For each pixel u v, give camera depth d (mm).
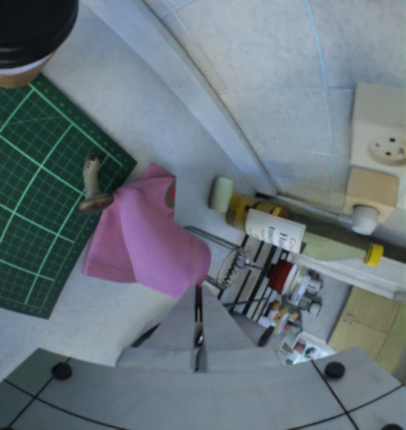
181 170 284
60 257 179
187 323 90
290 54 134
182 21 141
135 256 183
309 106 180
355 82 124
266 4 99
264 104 211
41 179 150
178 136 263
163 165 258
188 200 311
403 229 293
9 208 132
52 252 171
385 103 105
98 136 182
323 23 93
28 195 144
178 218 304
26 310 153
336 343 1745
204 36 151
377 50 87
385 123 103
